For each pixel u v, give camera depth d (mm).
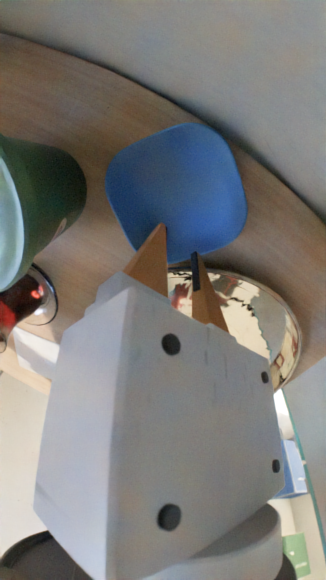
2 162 83
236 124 134
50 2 57
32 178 108
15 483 955
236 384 75
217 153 156
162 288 96
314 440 517
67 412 52
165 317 61
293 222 195
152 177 181
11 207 96
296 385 701
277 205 189
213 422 57
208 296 128
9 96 144
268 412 86
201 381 61
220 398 64
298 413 626
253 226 202
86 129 165
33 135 167
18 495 908
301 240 204
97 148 174
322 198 150
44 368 350
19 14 75
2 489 879
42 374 362
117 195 169
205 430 53
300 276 225
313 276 223
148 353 51
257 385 88
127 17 59
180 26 54
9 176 87
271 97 72
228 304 248
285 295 239
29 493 956
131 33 73
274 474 69
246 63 59
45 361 338
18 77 135
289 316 245
